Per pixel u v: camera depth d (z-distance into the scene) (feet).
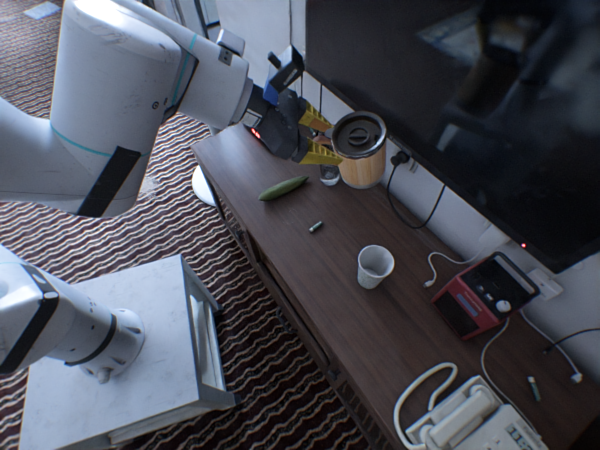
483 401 1.963
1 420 3.666
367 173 1.697
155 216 5.141
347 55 2.256
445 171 2.017
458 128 1.779
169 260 2.874
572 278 2.028
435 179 2.622
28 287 1.355
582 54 1.172
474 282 2.019
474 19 1.427
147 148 1.143
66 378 2.374
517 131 1.511
